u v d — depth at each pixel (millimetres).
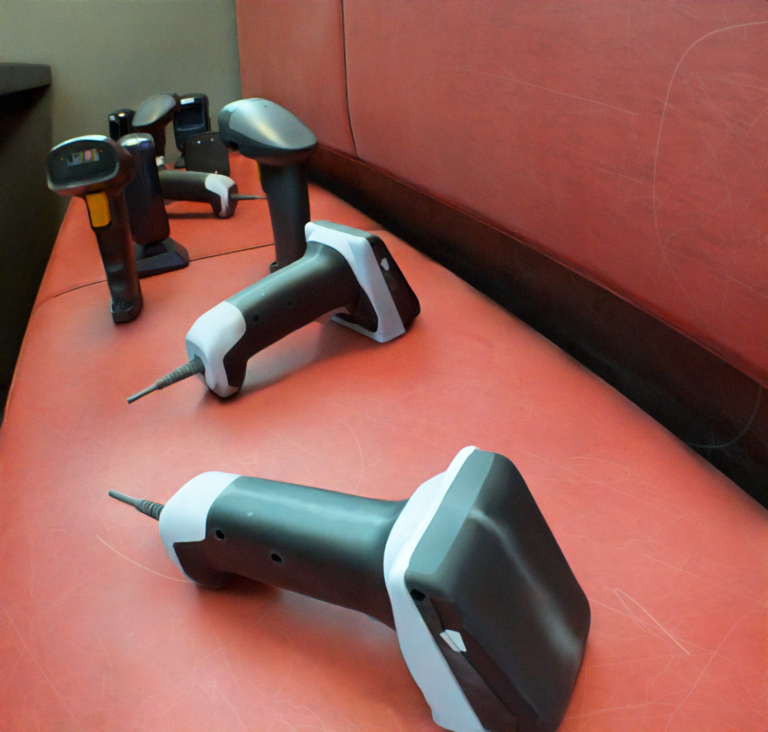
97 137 413
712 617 235
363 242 416
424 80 478
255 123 498
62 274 662
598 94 299
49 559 280
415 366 436
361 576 199
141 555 285
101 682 218
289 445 363
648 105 268
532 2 322
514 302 551
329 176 966
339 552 203
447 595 164
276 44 870
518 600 185
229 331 385
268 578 228
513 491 203
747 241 237
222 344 383
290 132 503
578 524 296
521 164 390
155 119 847
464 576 169
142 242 606
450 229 631
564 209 364
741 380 325
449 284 570
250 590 268
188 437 372
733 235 244
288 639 243
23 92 1021
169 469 345
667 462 336
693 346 358
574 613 212
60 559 280
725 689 201
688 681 208
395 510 210
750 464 329
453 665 179
